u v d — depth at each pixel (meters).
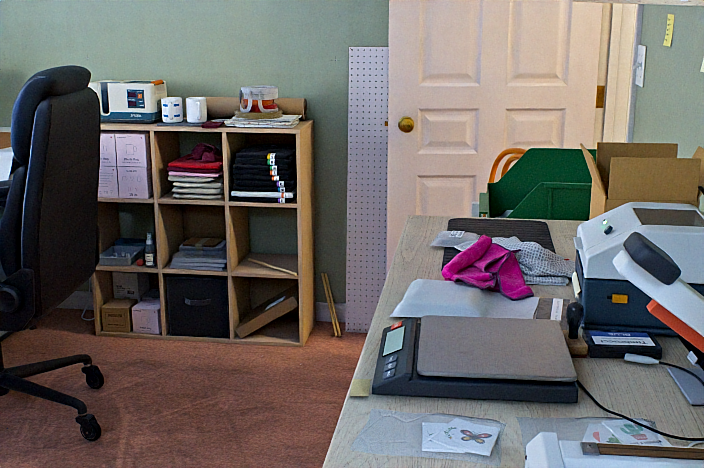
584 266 1.338
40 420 3.032
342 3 3.608
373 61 3.640
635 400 1.122
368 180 3.721
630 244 0.822
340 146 3.763
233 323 3.692
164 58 3.770
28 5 3.793
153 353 3.606
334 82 3.696
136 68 3.799
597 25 3.364
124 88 3.556
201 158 3.586
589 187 2.090
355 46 3.645
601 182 1.525
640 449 0.874
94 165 2.937
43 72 2.563
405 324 1.294
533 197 2.122
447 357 1.155
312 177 3.738
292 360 3.536
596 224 1.443
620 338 1.278
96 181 2.990
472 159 3.490
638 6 2.538
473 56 3.393
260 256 3.853
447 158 3.487
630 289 1.313
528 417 1.076
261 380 3.351
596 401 1.111
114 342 3.721
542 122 3.459
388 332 1.290
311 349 3.647
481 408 1.100
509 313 1.425
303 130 3.505
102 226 3.780
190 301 3.675
